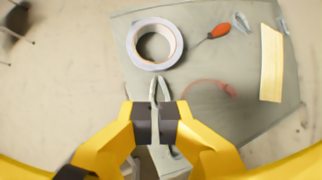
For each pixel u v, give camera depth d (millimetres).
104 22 929
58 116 926
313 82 301
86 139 967
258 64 321
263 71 314
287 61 339
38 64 874
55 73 903
